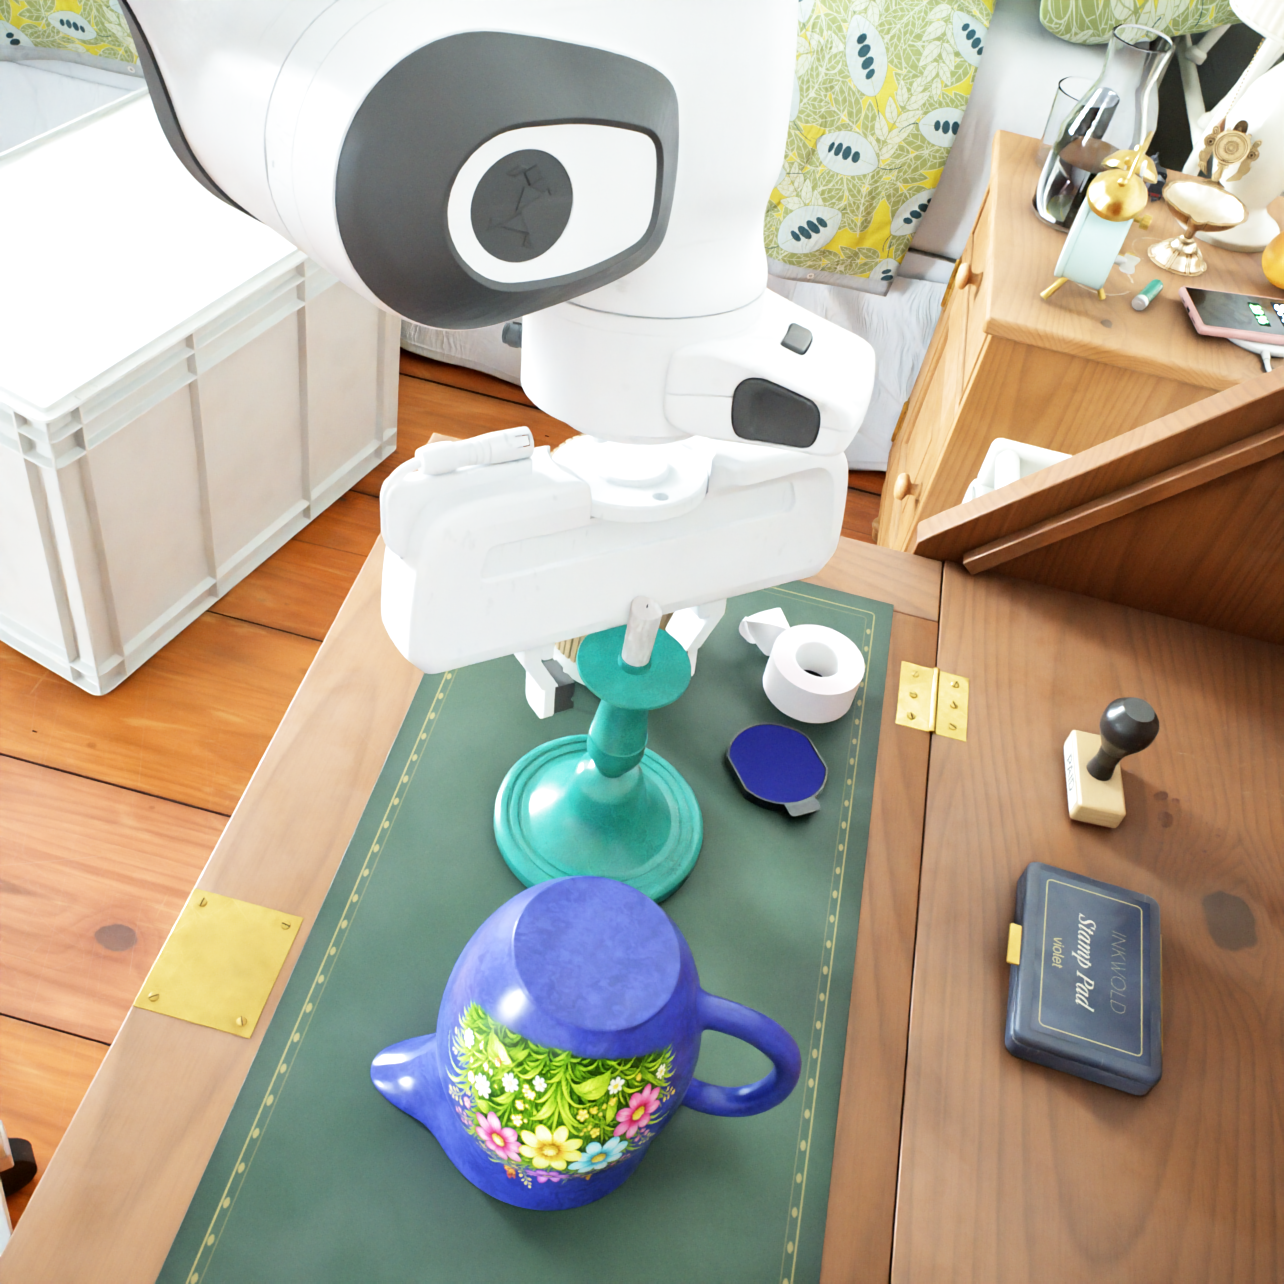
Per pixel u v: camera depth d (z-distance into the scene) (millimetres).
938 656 779
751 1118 573
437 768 675
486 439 500
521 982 466
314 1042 569
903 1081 595
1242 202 1397
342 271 401
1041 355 1330
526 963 471
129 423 1416
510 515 503
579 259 406
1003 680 773
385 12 381
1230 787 741
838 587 807
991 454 1176
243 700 1642
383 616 538
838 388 477
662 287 456
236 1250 510
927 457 1581
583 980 470
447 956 605
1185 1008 641
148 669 1654
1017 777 725
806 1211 549
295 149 389
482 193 379
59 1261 499
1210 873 698
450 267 387
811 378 475
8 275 1458
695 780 692
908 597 809
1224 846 712
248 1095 550
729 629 770
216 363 1502
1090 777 709
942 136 1694
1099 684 782
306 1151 538
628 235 413
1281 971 663
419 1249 519
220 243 1555
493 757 684
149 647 1663
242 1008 576
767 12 418
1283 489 752
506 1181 525
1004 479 1140
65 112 1973
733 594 586
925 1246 547
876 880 666
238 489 1683
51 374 1357
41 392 1336
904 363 1959
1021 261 1386
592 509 521
